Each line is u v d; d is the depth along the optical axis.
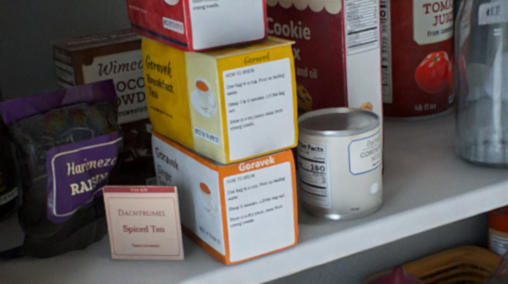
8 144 0.801
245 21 0.650
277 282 1.126
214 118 0.646
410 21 0.972
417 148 0.915
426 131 0.968
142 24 0.715
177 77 0.683
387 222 0.746
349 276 1.185
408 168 0.859
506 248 1.241
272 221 0.684
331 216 0.748
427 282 1.217
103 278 0.674
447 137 0.942
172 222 0.685
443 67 1.002
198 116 0.667
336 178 0.736
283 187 0.682
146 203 0.684
